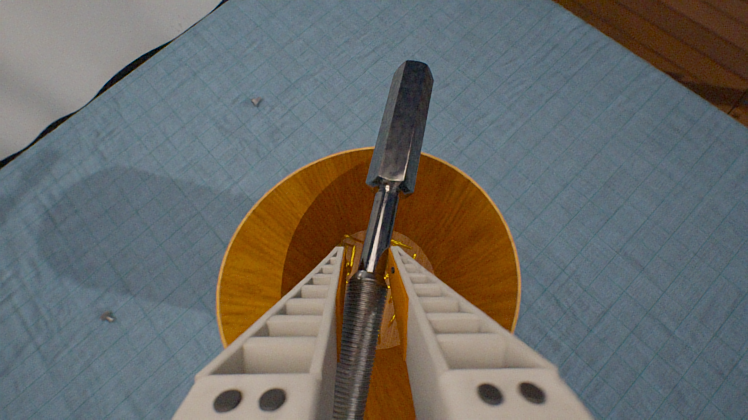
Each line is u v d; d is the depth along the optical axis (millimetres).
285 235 369
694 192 566
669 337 507
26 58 578
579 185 583
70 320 573
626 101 623
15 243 621
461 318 78
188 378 534
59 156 669
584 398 491
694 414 476
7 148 661
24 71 587
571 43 666
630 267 539
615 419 481
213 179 632
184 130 667
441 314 80
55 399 538
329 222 455
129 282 586
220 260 586
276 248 360
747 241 538
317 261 515
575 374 501
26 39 566
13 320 580
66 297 585
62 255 608
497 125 626
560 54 661
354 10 726
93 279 591
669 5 1616
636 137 601
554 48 666
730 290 519
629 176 582
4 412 537
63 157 668
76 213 630
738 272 526
